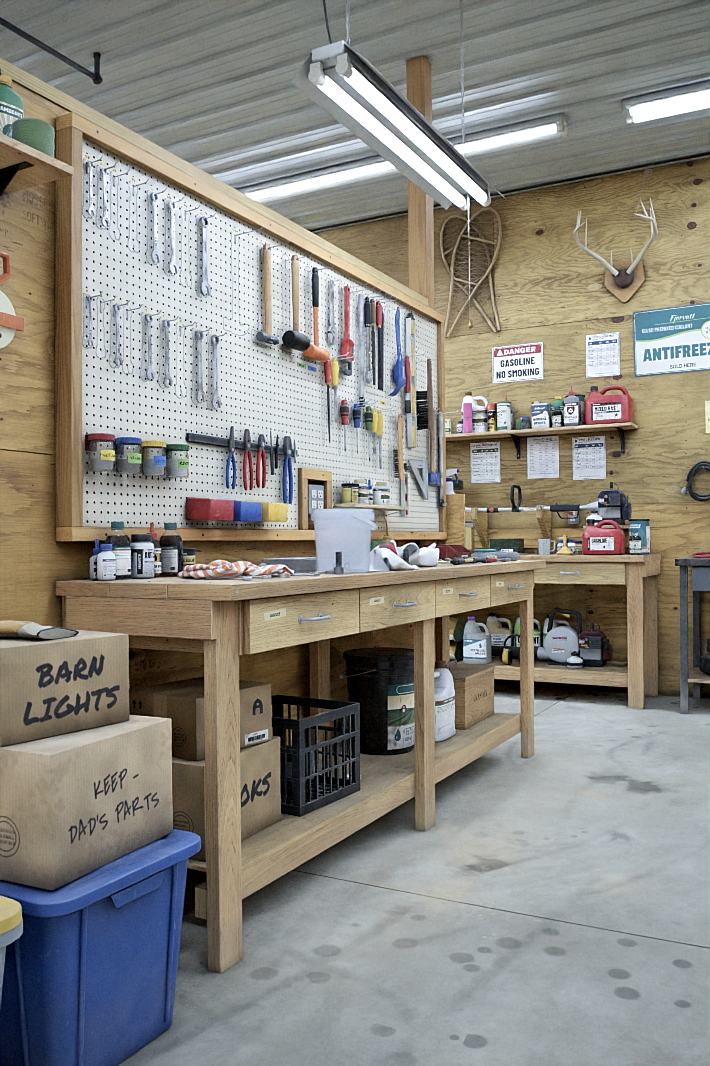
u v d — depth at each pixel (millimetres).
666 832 3030
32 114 2235
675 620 5680
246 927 2315
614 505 5589
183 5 3952
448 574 3138
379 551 2842
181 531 2638
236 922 2117
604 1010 1876
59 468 2283
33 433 2235
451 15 4057
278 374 3147
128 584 2167
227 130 5214
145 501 2538
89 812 1655
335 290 3509
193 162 5631
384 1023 1839
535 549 6116
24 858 1590
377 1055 1722
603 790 3558
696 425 5620
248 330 2989
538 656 5807
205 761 2080
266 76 4622
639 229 5785
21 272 2204
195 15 4063
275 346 3132
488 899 2484
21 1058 1595
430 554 3235
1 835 1613
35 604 2234
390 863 2776
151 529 2470
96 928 1612
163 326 2599
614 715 5081
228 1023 1843
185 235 2705
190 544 2773
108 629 2199
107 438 2309
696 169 5615
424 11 4046
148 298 2556
